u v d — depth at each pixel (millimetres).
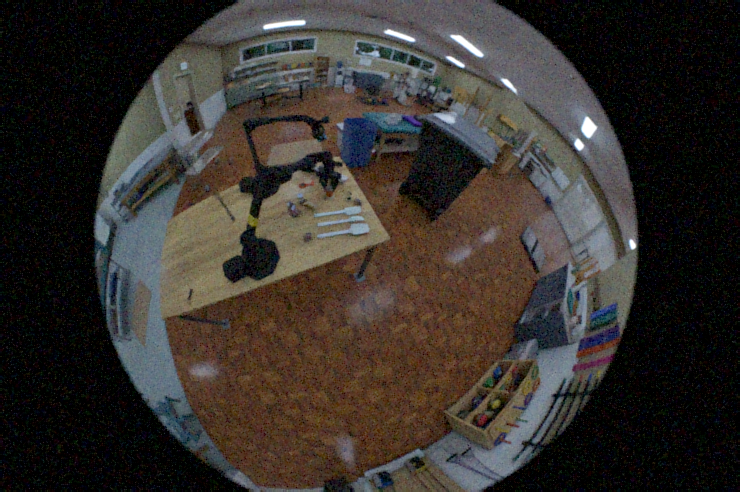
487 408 687
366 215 892
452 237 1934
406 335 1313
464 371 1166
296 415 786
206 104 1863
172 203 1407
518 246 2193
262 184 466
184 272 527
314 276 1436
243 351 969
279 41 2257
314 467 436
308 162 617
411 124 2093
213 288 552
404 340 1288
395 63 4817
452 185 1480
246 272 624
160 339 586
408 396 1021
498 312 1535
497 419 441
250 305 1185
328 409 880
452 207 2211
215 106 2425
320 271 1469
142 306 590
